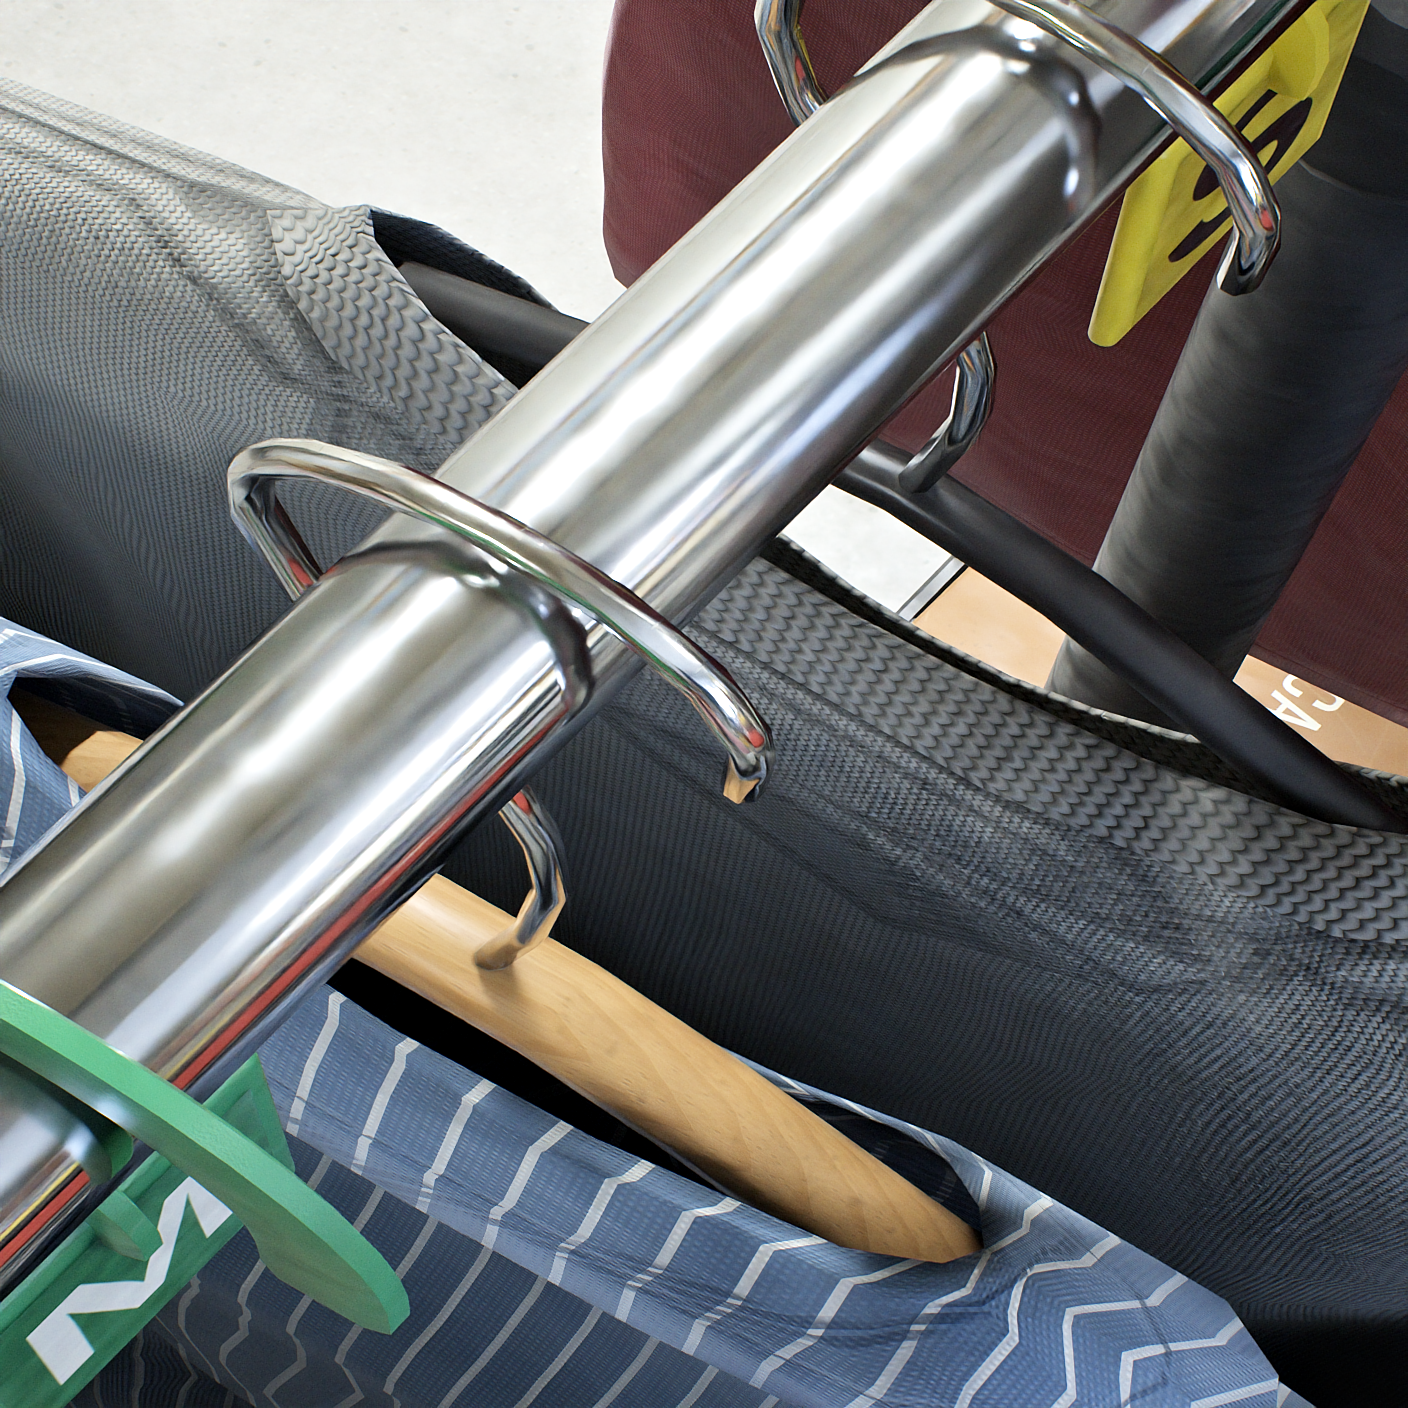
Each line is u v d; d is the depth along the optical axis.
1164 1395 0.418
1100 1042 0.506
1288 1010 0.459
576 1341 0.561
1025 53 0.330
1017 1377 0.416
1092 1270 0.428
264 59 1.611
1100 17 0.325
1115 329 0.433
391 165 1.592
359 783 0.299
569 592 0.301
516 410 0.318
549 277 1.572
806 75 0.361
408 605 0.305
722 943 0.569
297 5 1.624
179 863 0.294
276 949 0.297
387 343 0.460
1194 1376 0.424
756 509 0.317
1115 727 0.506
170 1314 0.670
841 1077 0.594
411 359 0.460
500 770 0.307
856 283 0.321
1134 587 0.672
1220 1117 0.503
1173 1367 0.422
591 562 0.309
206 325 0.481
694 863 0.542
